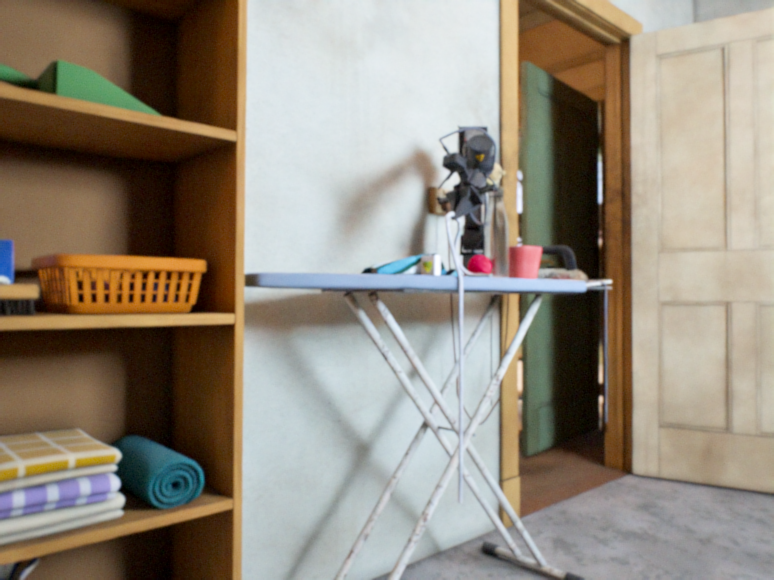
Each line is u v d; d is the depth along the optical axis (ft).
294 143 5.212
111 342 4.097
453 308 6.534
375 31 5.850
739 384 8.378
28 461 3.032
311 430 5.283
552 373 10.806
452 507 6.475
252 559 4.880
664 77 8.986
